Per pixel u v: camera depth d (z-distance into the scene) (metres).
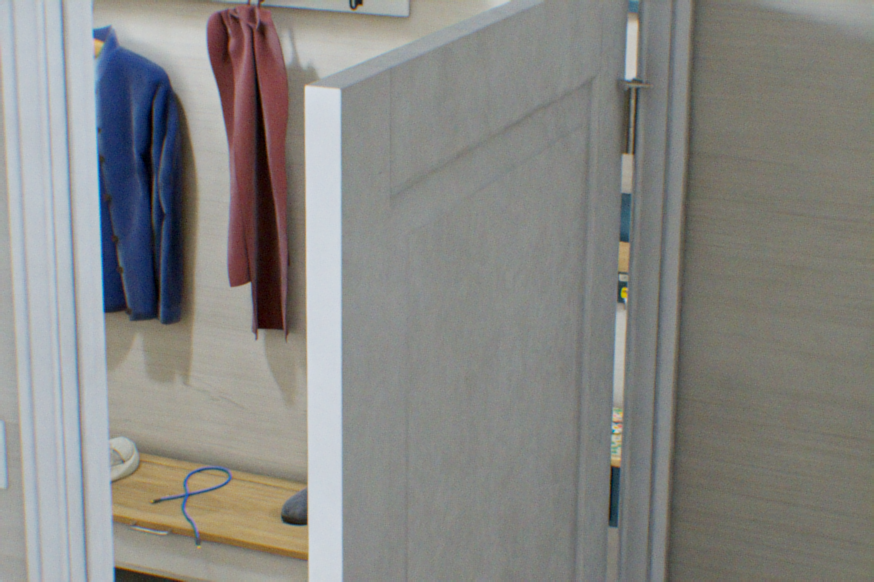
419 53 1.900
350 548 1.875
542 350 2.379
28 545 3.180
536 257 2.315
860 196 2.498
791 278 2.563
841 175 2.501
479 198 2.107
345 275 1.788
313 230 1.778
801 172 2.521
